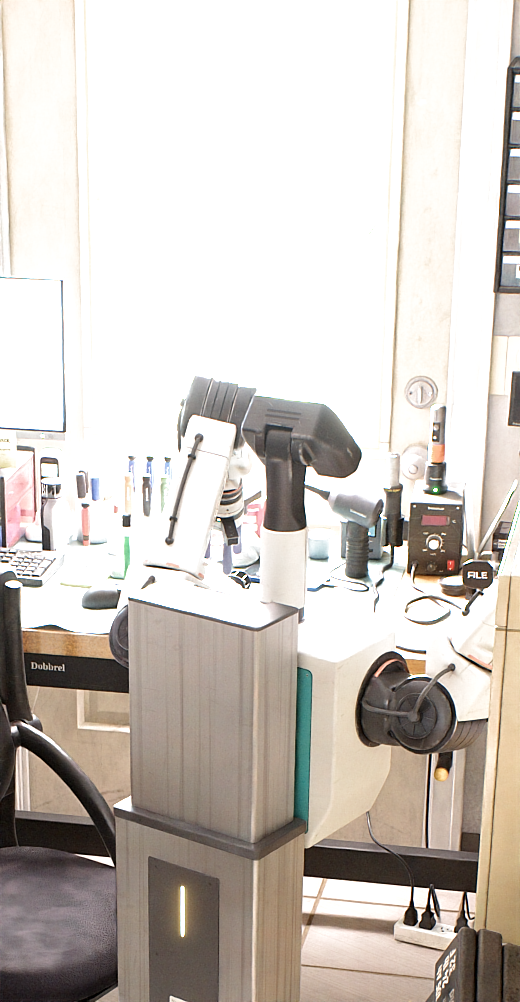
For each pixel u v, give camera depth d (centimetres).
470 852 450.1
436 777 377.1
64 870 374.2
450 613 395.5
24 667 381.7
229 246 433.2
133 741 302.6
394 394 438.3
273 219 428.6
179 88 421.8
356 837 485.0
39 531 435.4
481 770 467.1
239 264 434.2
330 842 455.4
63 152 432.8
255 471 452.7
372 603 398.9
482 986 174.0
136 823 305.9
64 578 414.2
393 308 429.4
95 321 445.4
